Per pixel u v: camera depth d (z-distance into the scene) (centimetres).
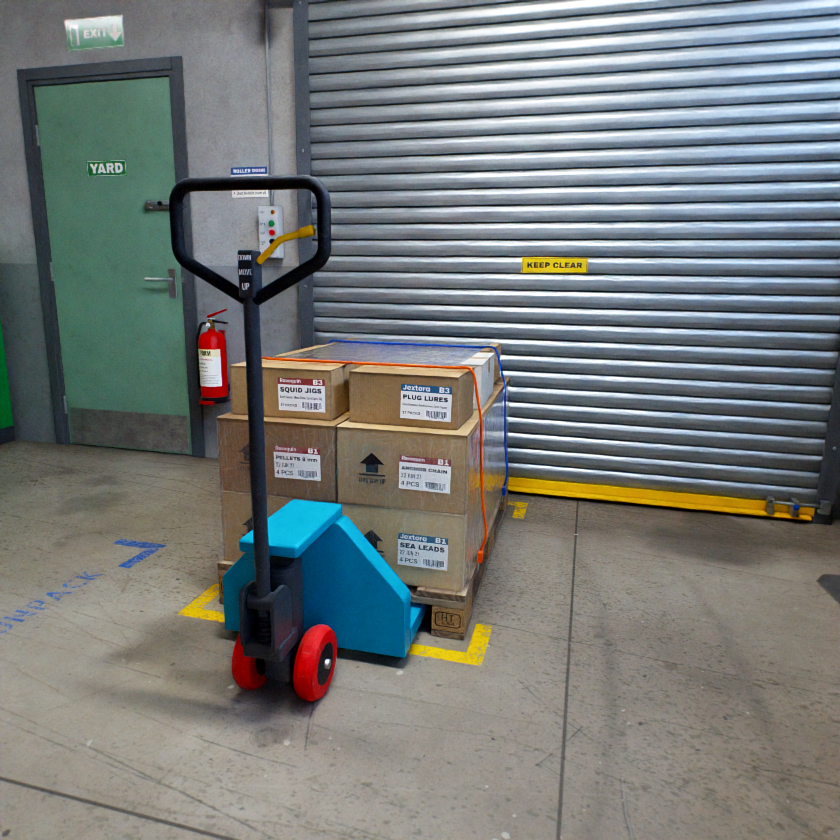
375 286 314.9
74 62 340.8
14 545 244.2
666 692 162.1
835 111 251.0
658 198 273.8
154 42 326.8
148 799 126.2
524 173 286.0
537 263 291.8
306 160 308.0
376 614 168.4
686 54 260.4
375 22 289.6
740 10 252.6
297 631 153.0
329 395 186.6
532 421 307.5
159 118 334.8
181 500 296.7
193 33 320.5
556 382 300.3
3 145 362.7
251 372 132.2
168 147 336.8
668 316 281.8
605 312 288.7
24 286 378.2
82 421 387.1
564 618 197.2
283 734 144.8
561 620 196.0
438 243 302.2
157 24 324.5
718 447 288.8
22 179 363.9
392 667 170.7
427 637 185.4
